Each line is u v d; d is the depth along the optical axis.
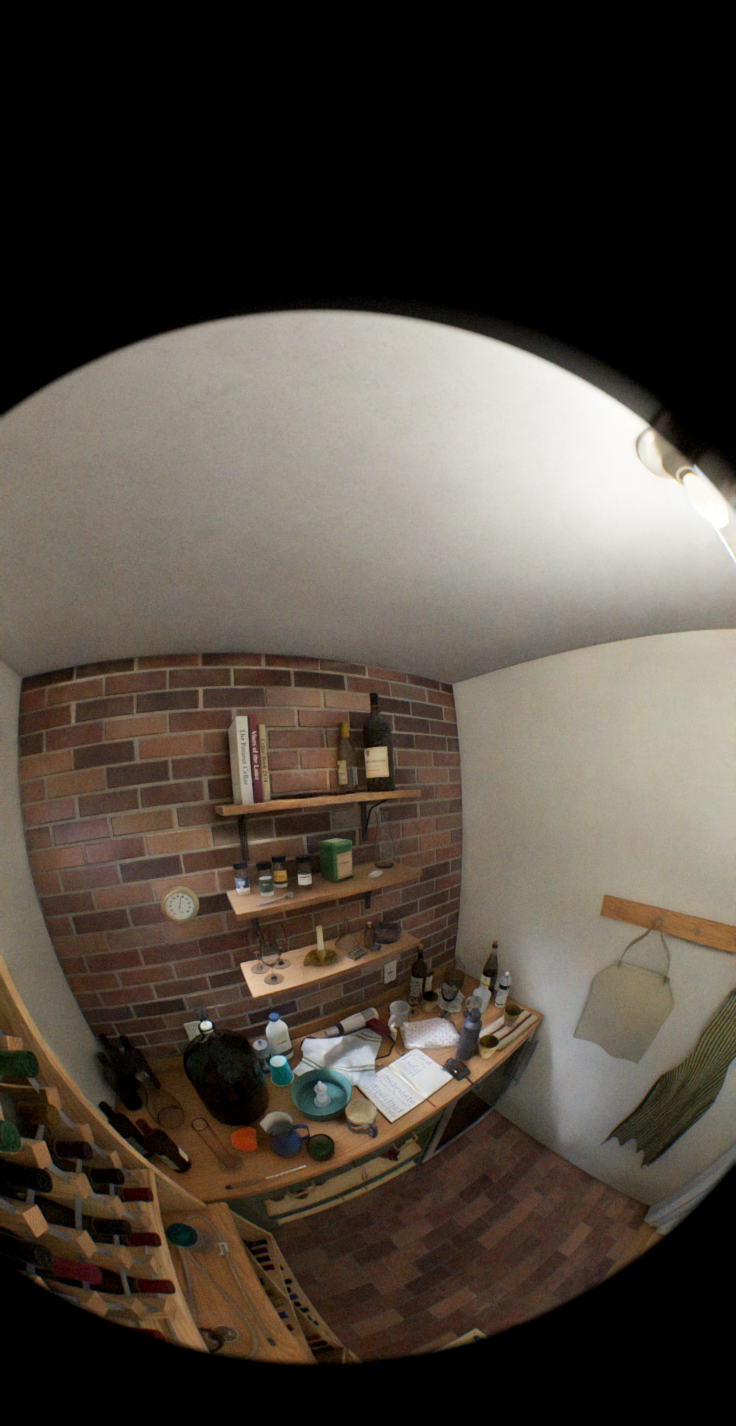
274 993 0.824
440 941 1.426
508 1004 1.107
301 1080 0.832
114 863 0.787
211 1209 0.336
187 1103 0.735
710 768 0.333
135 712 0.758
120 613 0.484
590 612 0.440
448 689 1.260
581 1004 0.796
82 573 0.302
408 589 0.547
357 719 1.071
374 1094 0.784
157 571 0.387
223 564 0.420
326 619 0.704
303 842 1.041
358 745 1.087
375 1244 0.440
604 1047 0.616
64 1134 0.175
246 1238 0.422
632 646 0.473
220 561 0.409
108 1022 0.796
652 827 0.564
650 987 0.500
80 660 0.622
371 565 0.463
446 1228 0.450
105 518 0.201
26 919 0.578
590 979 0.776
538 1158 0.663
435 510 0.277
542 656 0.805
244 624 0.686
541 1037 0.954
